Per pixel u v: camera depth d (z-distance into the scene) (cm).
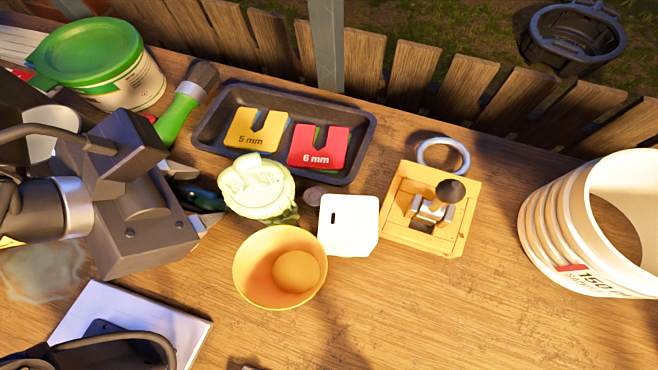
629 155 26.2
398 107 74.8
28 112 28.3
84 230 21.7
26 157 19.5
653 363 27.4
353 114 36.2
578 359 27.7
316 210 30.9
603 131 59.3
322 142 37.5
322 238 24.1
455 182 21.8
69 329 28.3
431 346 28.3
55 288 31.0
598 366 27.4
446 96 65.6
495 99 61.1
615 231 32.6
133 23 82.3
